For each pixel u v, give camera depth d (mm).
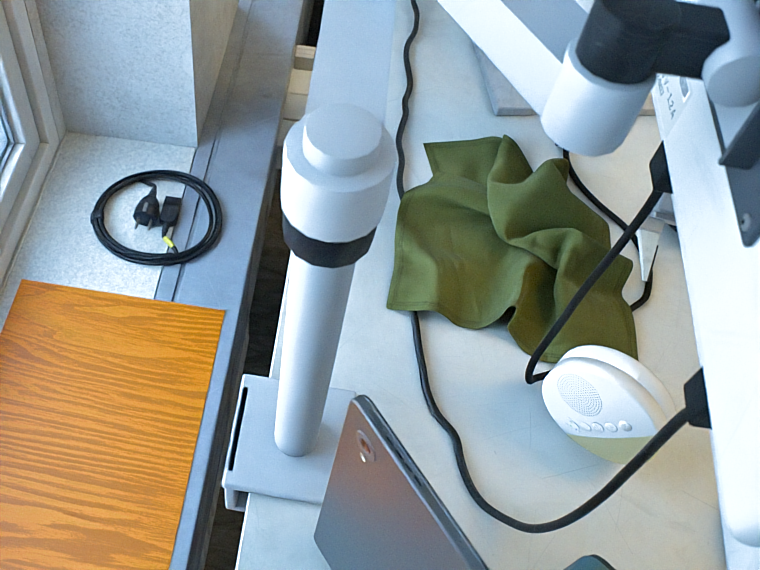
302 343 481
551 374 616
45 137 1222
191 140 1266
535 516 611
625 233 508
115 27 1102
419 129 848
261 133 1295
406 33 939
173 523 934
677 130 416
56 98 1230
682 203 399
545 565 589
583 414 608
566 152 820
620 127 338
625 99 322
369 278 739
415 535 387
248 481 619
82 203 1211
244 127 1303
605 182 808
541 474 631
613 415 583
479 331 707
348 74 393
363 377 681
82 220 1193
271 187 1361
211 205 1210
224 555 1639
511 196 749
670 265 748
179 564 908
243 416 651
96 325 1088
